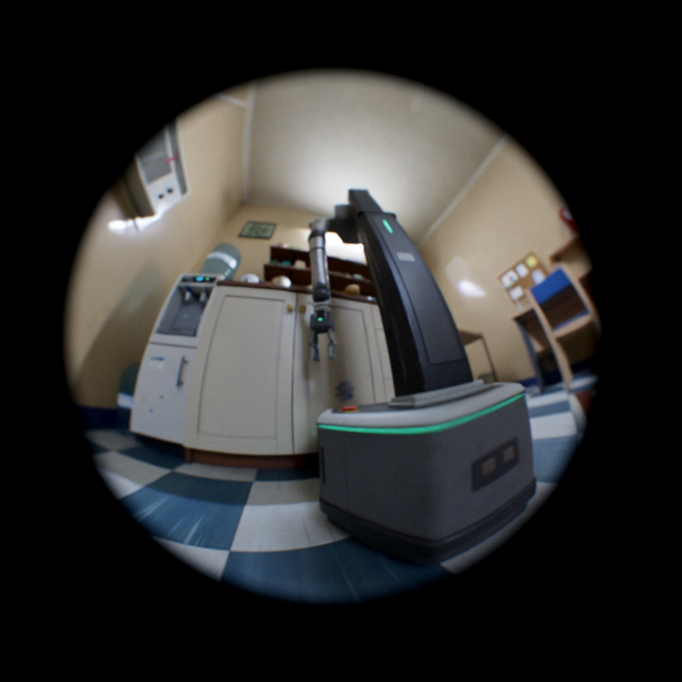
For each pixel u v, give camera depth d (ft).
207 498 0.676
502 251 4.069
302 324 2.353
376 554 0.350
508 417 0.397
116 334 1.336
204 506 0.574
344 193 6.268
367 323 2.764
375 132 3.376
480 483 0.301
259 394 1.775
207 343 1.769
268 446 1.520
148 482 0.515
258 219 5.529
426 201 6.227
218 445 1.324
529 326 3.106
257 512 0.681
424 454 0.412
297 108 2.394
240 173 4.311
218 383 1.650
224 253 2.874
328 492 0.626
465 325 6.234
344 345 2.455
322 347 2.325
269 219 5.727
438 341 0.810
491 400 0.445
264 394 1.796
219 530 0.411
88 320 0.757
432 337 0.822
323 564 0.311
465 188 4.845
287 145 3.835
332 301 2.729
